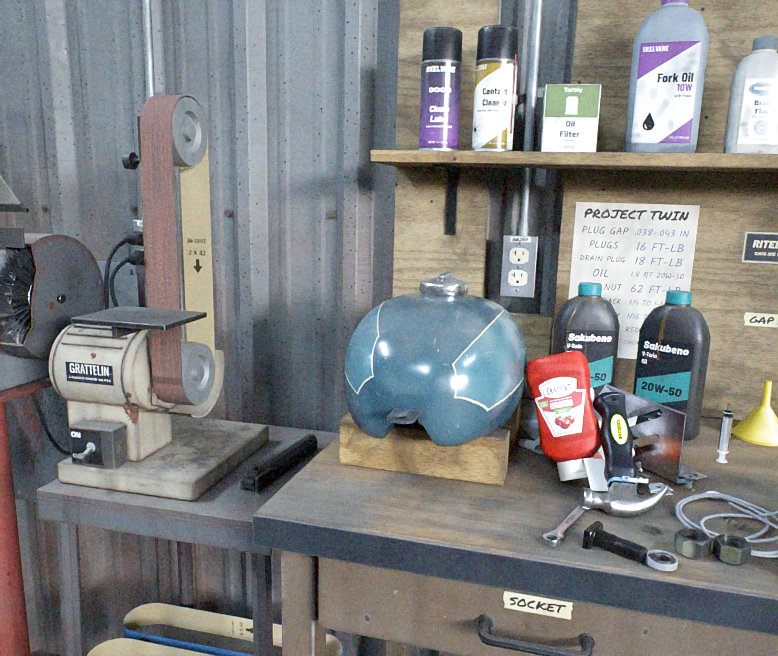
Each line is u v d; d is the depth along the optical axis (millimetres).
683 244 1170
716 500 882
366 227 1359
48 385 1322
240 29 1330
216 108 1402
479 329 879
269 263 1442
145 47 1366
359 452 951
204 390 1132
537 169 1262
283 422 1507
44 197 1558
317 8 1308
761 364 1176
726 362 1190
